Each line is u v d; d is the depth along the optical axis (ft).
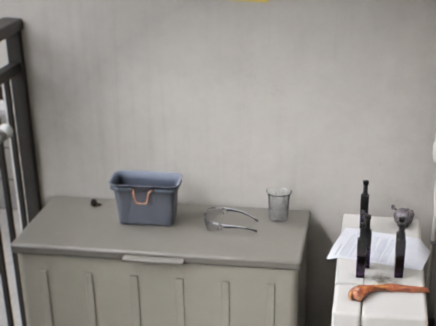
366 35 8.848
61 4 8.869
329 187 9.608
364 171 9.503
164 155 9.541
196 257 8.577
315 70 9.035
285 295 8.757
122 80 9.190
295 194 9.666
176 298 8.826
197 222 9.263
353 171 9.510
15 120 9.451
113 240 8.786
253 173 9.581
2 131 6.959
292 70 9.048
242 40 8.936
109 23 8.930
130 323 9.001
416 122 9.227
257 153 9.475
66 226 9.037
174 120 9.357
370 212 9.716
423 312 7.564
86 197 9.747
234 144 9.443
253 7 8.782
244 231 9.110
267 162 9.515
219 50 8.994
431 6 8.687
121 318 8.979
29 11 8.918
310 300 10.257
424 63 8.944
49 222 9.107
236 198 9.725
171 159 9.558
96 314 8.974
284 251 8.725
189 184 9.679
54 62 9.142
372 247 8.683
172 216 9.089
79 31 8.982
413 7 8.700
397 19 8.761
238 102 9.231
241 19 8.842
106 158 9.593
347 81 9.069
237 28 8.884
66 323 9.042
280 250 8.741
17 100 9.274
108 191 9.768
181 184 9.684
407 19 8.755
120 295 8.858
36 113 9.403
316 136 9.354
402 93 9.095
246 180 9.622
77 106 9.344
